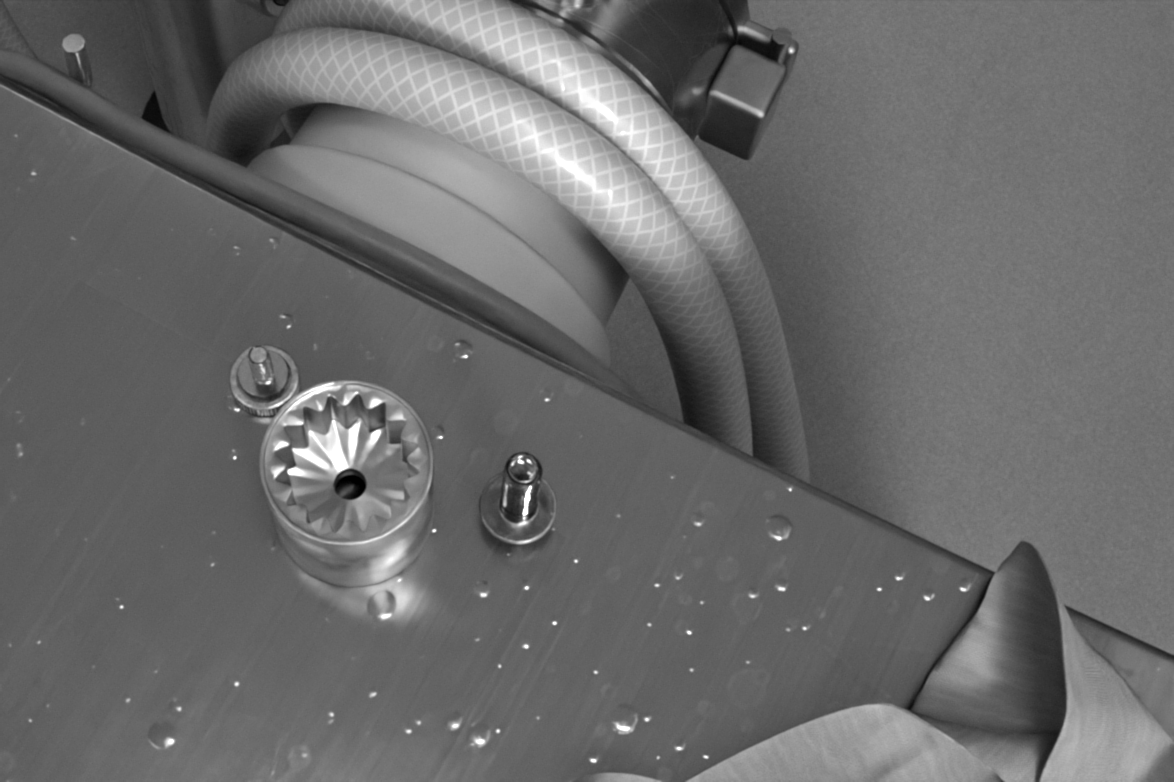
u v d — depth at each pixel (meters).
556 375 0.532
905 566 0.502
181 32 1.288
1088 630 0.491
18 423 0.524
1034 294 1.460
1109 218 1.493
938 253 1.480
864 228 1.492
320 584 0.501
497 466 0.518
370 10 0.667
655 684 0.486
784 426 0.785
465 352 0.536
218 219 0.557
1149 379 1.422
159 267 0.549
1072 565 1.347
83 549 0.506
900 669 0.487
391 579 0.502
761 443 0.798
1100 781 0.453
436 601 0.499
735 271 0.684
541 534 0.498
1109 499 1.372
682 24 0.697
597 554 0.505
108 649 0.491
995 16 1.592
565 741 0.479
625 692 0.485
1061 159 1.521
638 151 0.642
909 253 1.480
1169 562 1.345
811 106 1.548
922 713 0.474
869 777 0.465
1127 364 1.428
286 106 0.679
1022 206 1.500
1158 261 1.473
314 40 0.651
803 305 1.458
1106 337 1.440
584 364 0.606
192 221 0.557
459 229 0.624
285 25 0.726
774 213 1.499
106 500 0.513
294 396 0.481
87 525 0.509
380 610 0.497
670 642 0.492
